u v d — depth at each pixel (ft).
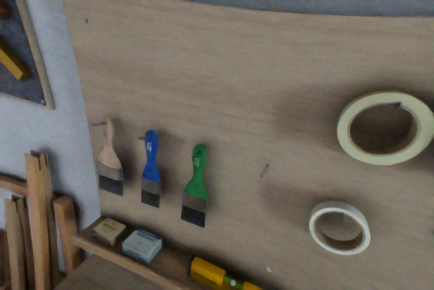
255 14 1.321
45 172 2.656
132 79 1.793
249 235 1.918
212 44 1.466
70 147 2.529
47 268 3.019
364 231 1.399
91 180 2.611
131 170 2.171
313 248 1.730
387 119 1.273
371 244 1.557
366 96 1.156
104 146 2.008
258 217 1.818
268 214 1.772
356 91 1.275
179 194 2.055
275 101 1.444
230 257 2.090
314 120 1.401
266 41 1.346
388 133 1.295
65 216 2.781
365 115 1.300
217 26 1.418
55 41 2.068
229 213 1.916
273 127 1.509
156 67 1.676
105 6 1.655
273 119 1.490
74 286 2.660
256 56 1.393
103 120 1.912
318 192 1.558
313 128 1.420
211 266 2.032
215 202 1.931
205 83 1.577
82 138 2.411
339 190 1.502
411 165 1.314
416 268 1.511
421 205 1.370
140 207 2.314
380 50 1.184
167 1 1.481
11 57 2.169
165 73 1.666
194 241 2.197
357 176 1.431
